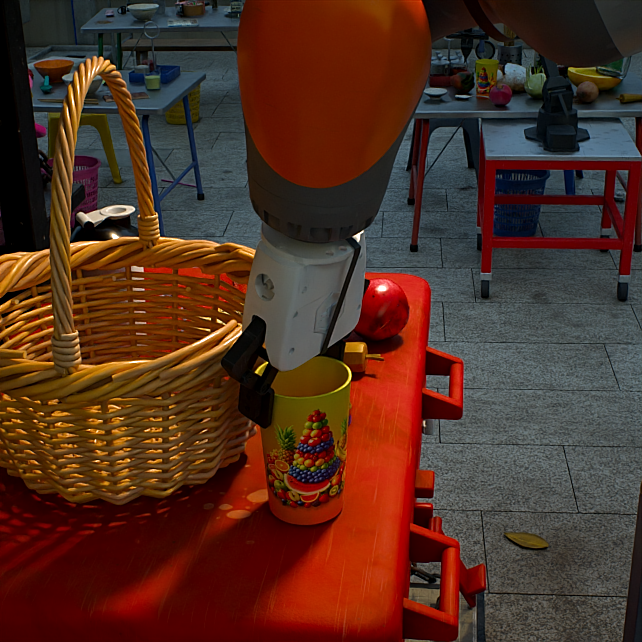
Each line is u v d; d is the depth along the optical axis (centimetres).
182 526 96.5
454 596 93.0
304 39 69.5
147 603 87.3
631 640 131.2
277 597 87.6
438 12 80.3
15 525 97.1
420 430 120.6
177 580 89.7
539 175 424.4
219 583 89.3
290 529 95.8
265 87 72.6
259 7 70.2
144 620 86.4
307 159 75.3
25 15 735.8
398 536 95.2
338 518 97.1
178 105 582.2
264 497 100.3
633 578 129.4
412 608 89.6
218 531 95.7
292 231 80.7
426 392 122.0
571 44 67.5
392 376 120.9
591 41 66.9
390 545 93.7
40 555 93.1
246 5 72.6
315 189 77.1
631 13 65.1
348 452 107.0
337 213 78.8
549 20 66.6
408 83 73.2
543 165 351.0
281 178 77.4
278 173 77.2
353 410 114.3
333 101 71.6
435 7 80.1
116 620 86.6
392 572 90.5
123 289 121.6
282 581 89.4
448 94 408.4
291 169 76.3
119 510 98.8
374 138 74.5
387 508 98.4
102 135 485.3
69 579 90.1
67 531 96.1
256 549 93.3
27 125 153.4
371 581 89.2
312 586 88.7
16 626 87.6
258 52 71.3
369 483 102.0
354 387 118.8
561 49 68.4
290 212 79.0
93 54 734.4
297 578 89.7
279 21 69.6
